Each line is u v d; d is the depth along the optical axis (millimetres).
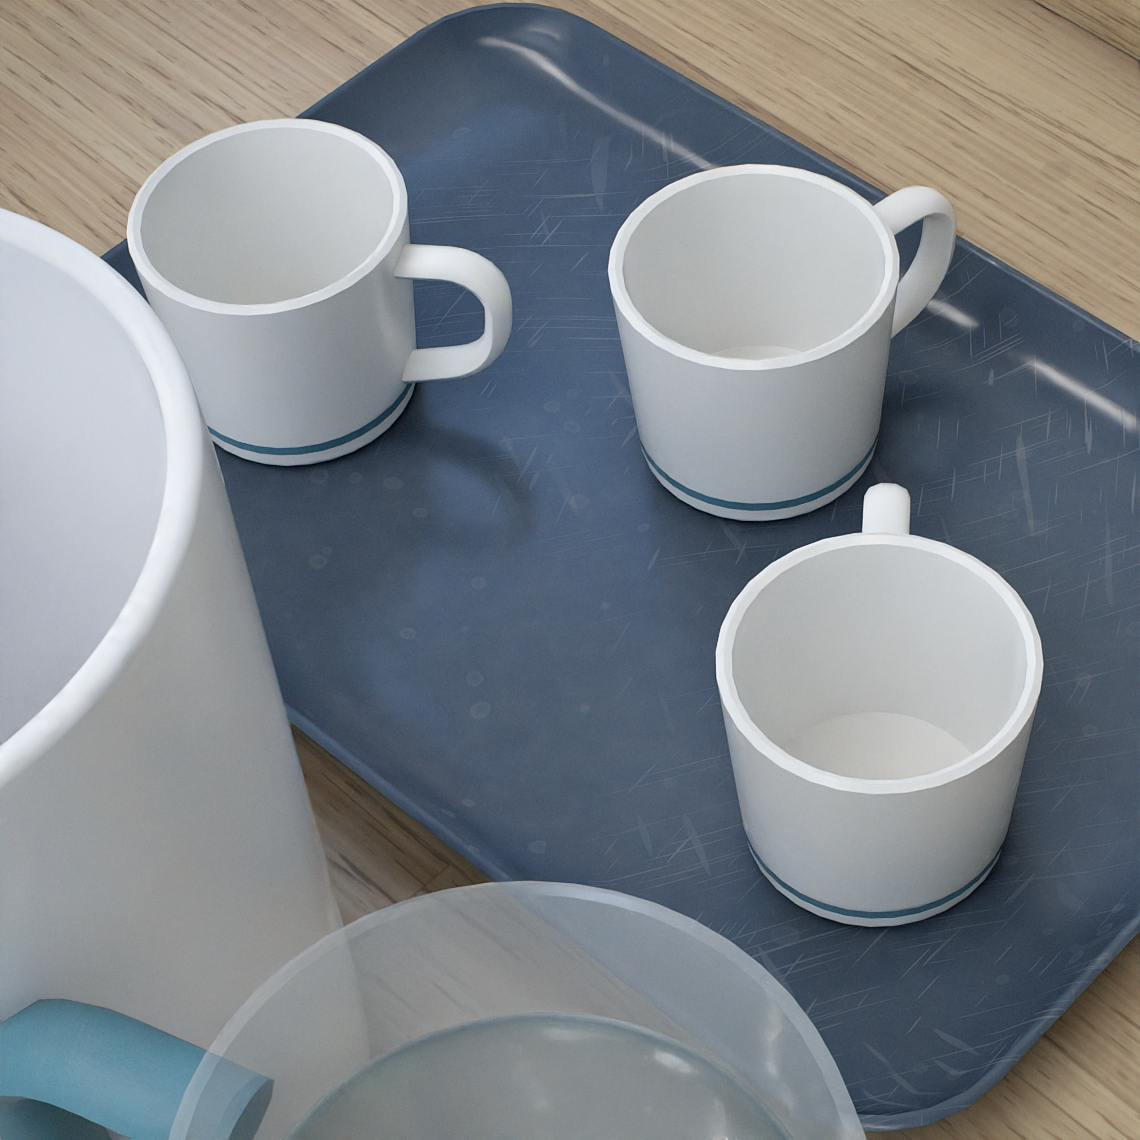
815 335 630
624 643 594
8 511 491
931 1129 529
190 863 412
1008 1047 520
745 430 582
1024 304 637
